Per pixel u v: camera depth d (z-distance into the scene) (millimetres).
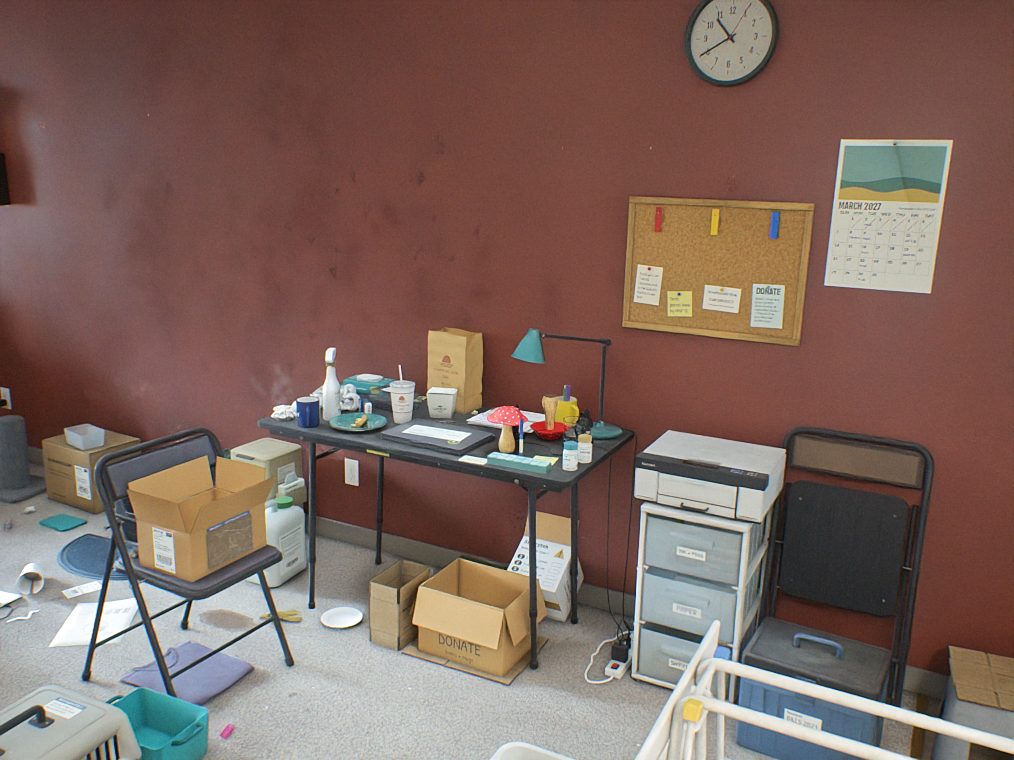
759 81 2814
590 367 3280
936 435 2791
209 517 2623
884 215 2725
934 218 2666
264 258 3882
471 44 3233
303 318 3852
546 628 3305
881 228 2736
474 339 3353
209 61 3795
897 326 2777
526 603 3046
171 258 4134
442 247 3462
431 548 3776
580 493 3407
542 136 3180
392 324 3645
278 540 3526
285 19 3576
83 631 3228
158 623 3290
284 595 3507
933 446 2802
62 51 4173
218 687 2891
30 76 4303
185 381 4259
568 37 3064
